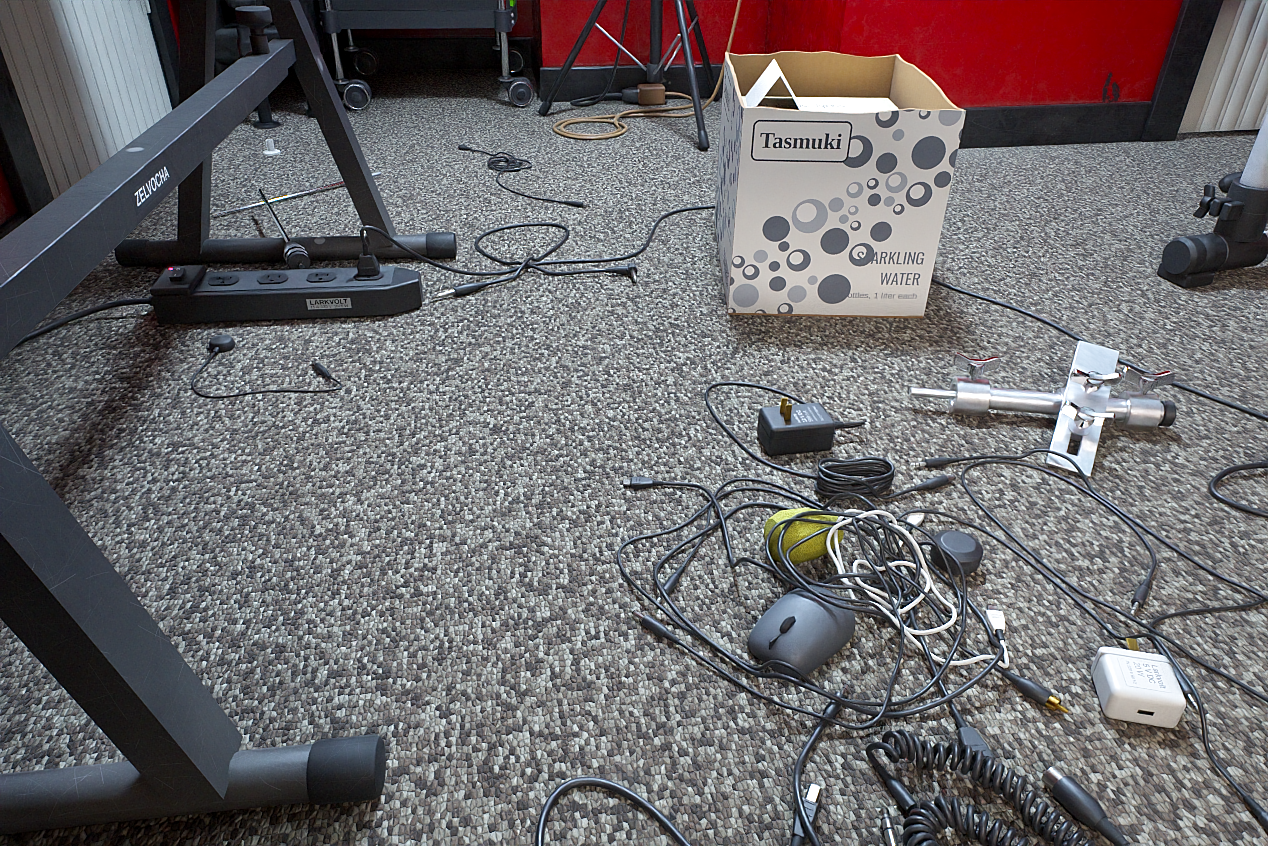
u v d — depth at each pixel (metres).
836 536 0.701
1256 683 0.627
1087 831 0.529
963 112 0.984
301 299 1.072
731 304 1.110
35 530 0.420
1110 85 1.754
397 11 1.884
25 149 1.174
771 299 1.105
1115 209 1.467
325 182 1.543
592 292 1.170
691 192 1.525
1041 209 1.465
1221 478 0.822
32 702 0.600
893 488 0.812
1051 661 0.640
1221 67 1.770
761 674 0.611
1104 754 0.575
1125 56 1.728
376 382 0.964
